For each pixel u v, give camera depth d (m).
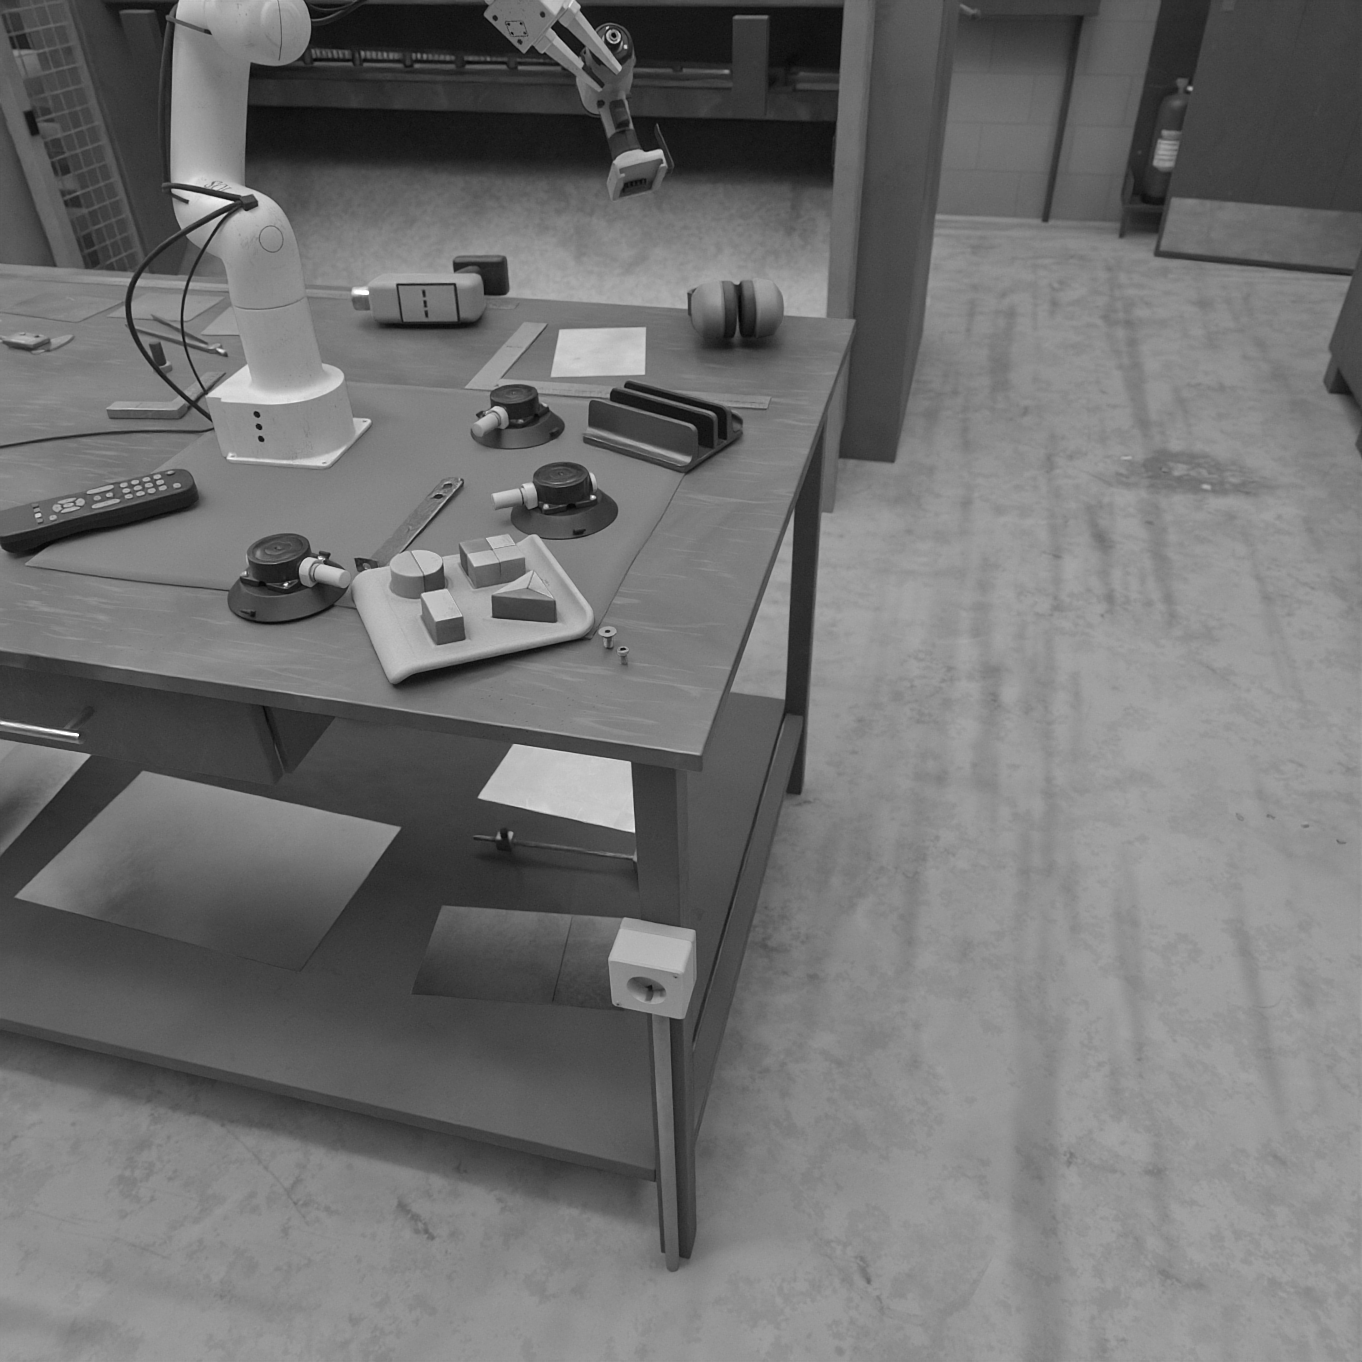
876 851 2.023
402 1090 1.434
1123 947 1.840
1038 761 2.208
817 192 3.266
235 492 1.243
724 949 1.604
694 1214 1.436
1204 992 1.766
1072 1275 1.427
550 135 3.486
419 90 3.234
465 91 3.204
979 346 3.961
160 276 1.879
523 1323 1.395
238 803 1.865
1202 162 4.460
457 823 1.819
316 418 1.272
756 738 1.973
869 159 2.785
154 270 3.478
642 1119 1.394
